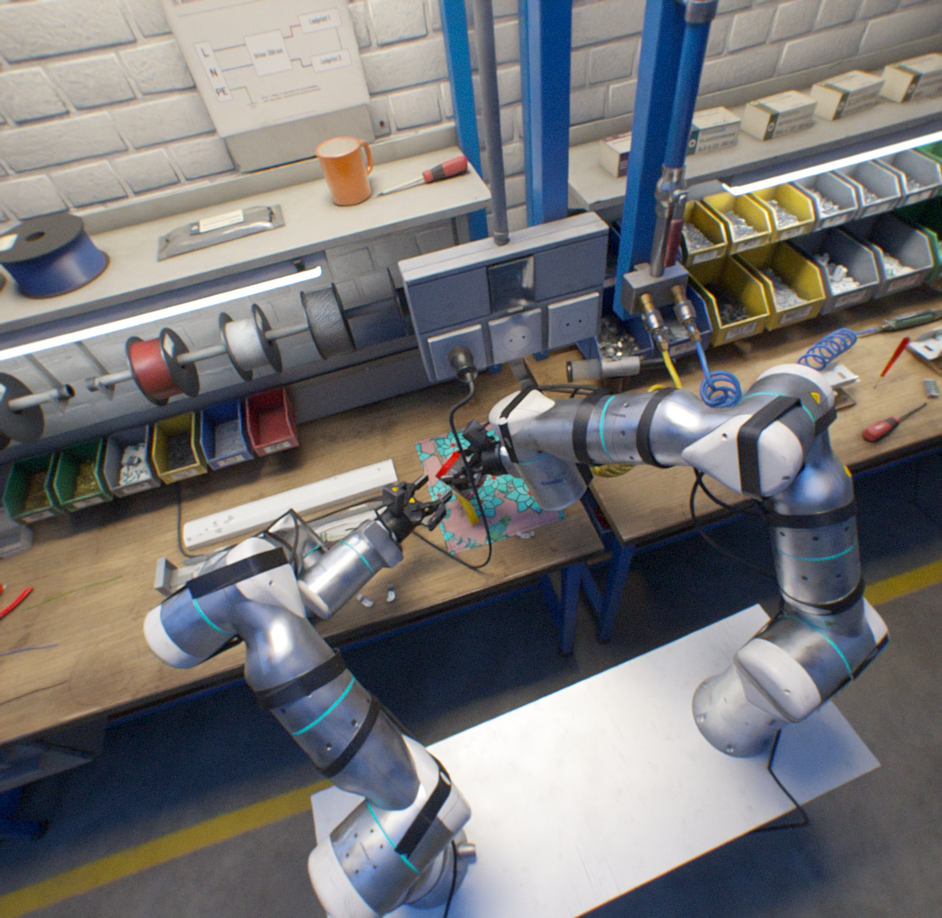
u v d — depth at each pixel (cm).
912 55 129.9
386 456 148.4
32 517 131.4
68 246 91.1
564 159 71.7
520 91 114.1
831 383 141.6
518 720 112.1
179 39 89.7
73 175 102.4
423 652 202.9
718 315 142.3
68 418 141.2
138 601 128.0
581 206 109.2
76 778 187.5
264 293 131.4
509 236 76.5
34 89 92.0
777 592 202.3
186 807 178.1
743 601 201.6
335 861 65.9
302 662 67.0
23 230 94.4
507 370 164.6
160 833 174.3
